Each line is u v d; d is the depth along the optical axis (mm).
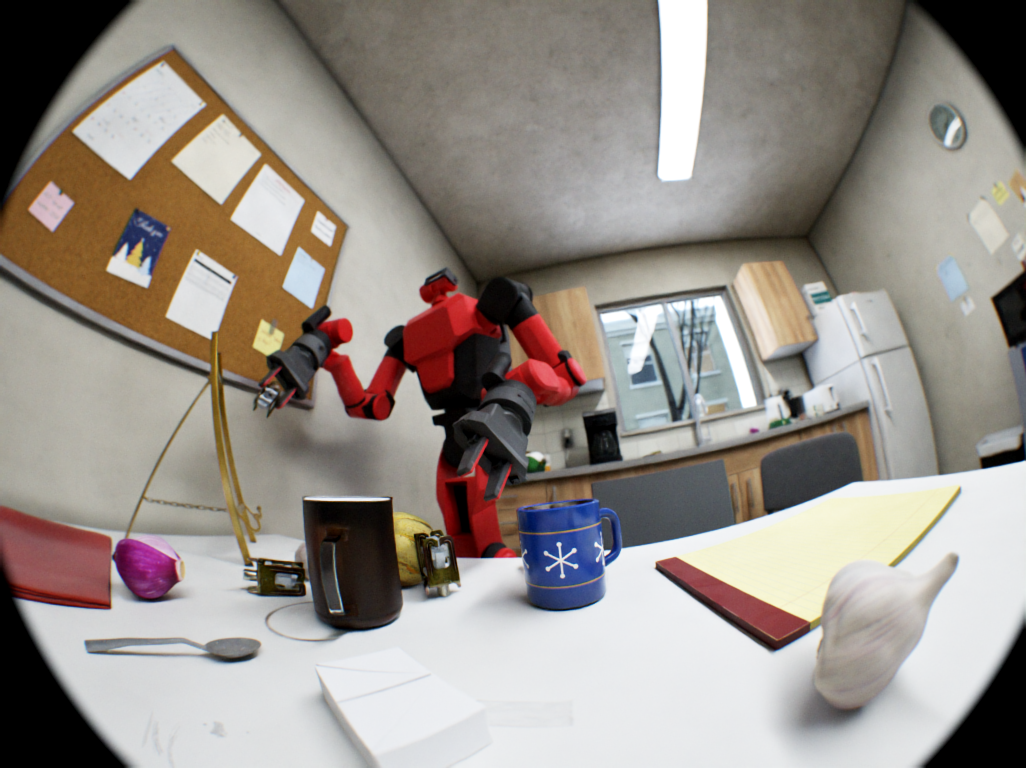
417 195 1751
